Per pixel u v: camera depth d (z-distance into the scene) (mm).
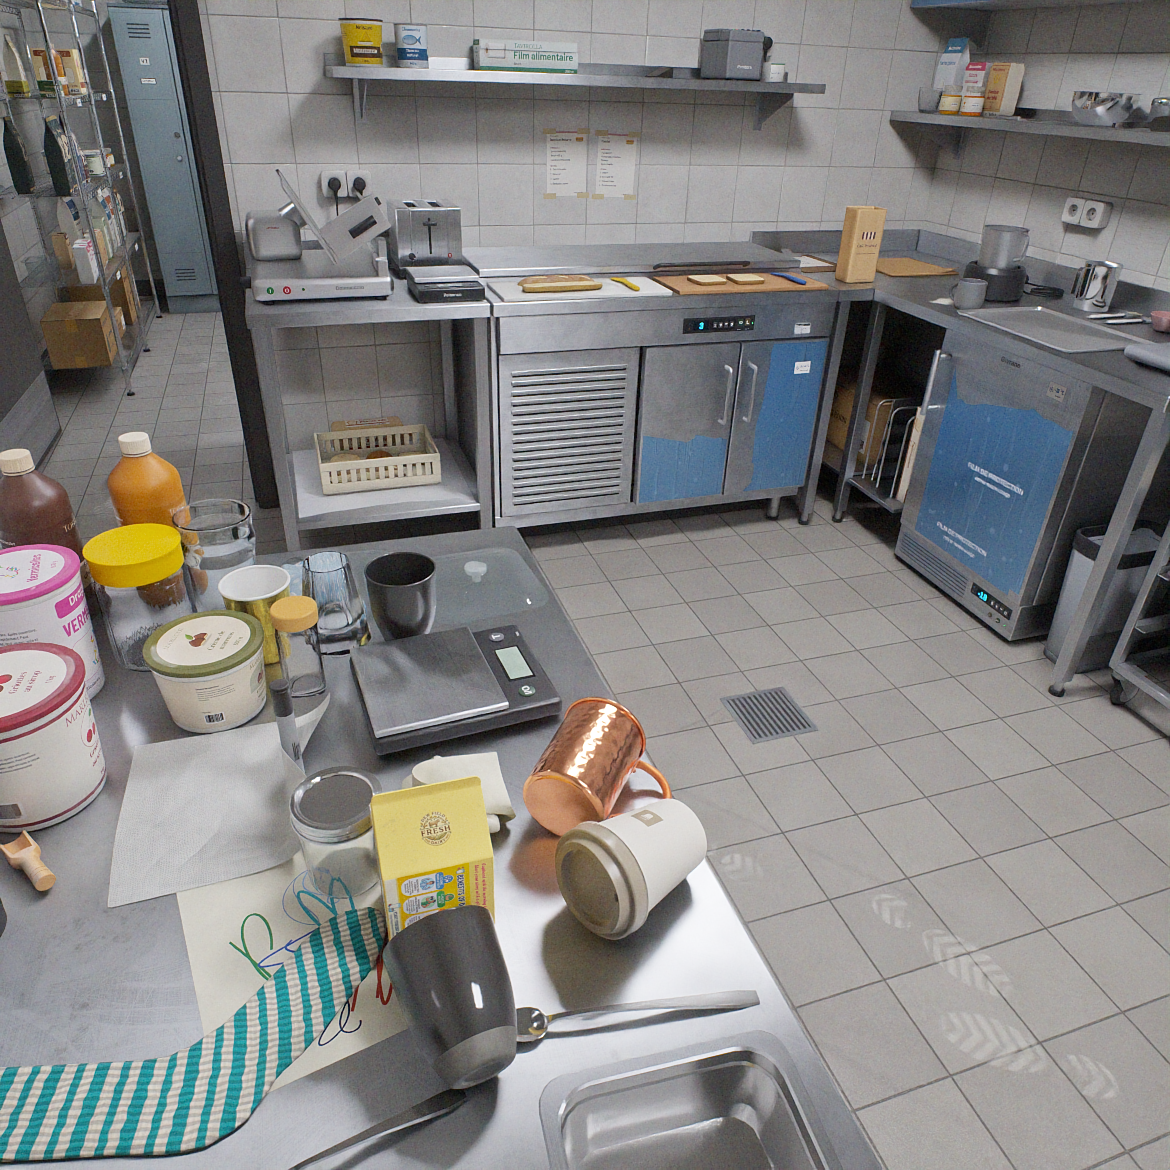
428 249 2783
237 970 654
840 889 1862
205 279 5856
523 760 866
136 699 929
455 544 1256
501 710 894
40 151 5069
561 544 3187
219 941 675
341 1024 620
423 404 3368
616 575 3003
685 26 2984
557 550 3146
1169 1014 1626
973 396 2665
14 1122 549
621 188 3192
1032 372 2437
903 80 3321
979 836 2006
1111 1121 1452
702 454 3063
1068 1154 1404
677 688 2459
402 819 619
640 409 2918
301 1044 601
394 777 840
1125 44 2688
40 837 759
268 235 2604
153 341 5325
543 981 656
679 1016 634
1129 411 2341
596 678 988
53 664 770
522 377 2744
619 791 780
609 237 3270
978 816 2061
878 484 3244
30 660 774
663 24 2959
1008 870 1920
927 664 2599
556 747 774
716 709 2382
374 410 3319
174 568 942
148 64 5173
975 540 2742
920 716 2383
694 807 2059
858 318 3792
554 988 651
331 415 3276
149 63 5173
